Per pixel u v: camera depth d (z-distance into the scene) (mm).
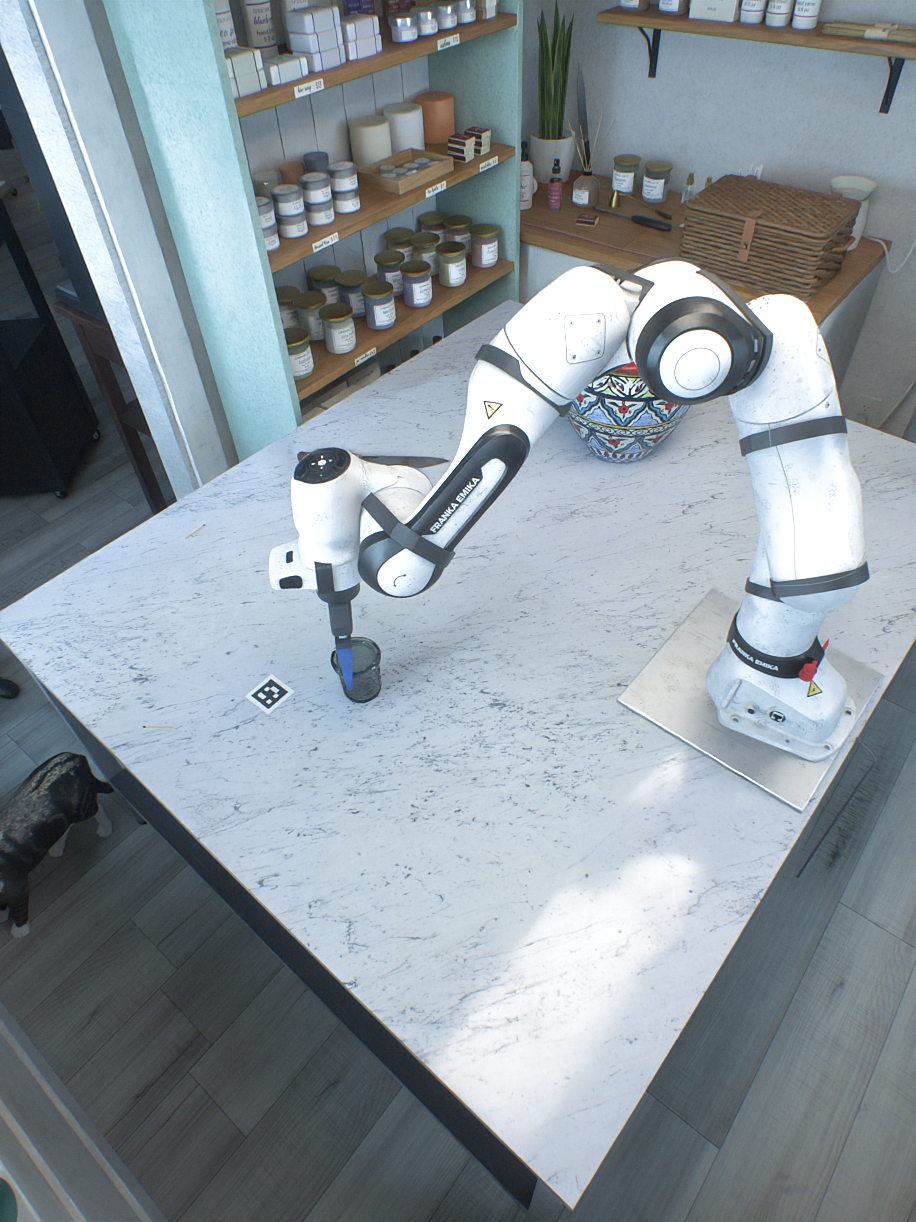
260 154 1742
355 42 1519
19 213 4837
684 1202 1369
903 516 1478
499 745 1167
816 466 848
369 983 942
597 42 2246
